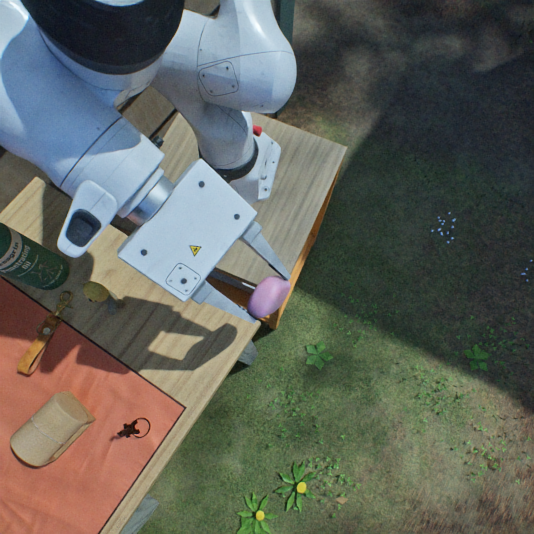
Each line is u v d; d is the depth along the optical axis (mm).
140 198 310
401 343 1386
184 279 355
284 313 1411
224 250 368
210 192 347
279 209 814
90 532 501
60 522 504
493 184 1586
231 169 681
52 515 506
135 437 536
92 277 604
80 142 271
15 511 507
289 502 1220
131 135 296
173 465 1255
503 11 1870
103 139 278
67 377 558
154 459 529
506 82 1743
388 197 1559
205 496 1230
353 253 1485
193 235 350
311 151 858
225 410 1308
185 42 457
